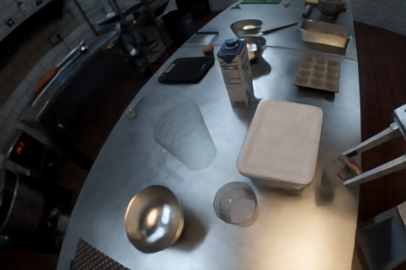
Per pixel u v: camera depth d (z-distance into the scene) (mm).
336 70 613
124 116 539
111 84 1183
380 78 1988
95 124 1129
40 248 720
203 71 602
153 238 368
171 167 459
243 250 386
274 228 408
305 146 376
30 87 620
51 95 641
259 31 702
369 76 1985
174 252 373
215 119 526
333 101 568
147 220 382
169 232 387
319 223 415
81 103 930
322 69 622
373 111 1736
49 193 1027
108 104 1211
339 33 730
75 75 775
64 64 838
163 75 598
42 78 643
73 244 345
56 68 733
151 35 1843
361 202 1353
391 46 2429
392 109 1770
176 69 615
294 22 833
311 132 391
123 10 1022
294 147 375
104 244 361
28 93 620
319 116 405
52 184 1058
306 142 380
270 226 409
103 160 463
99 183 430
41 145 676
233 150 483
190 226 400
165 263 361
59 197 1154
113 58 1092
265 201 432
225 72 418
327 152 489
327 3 772
